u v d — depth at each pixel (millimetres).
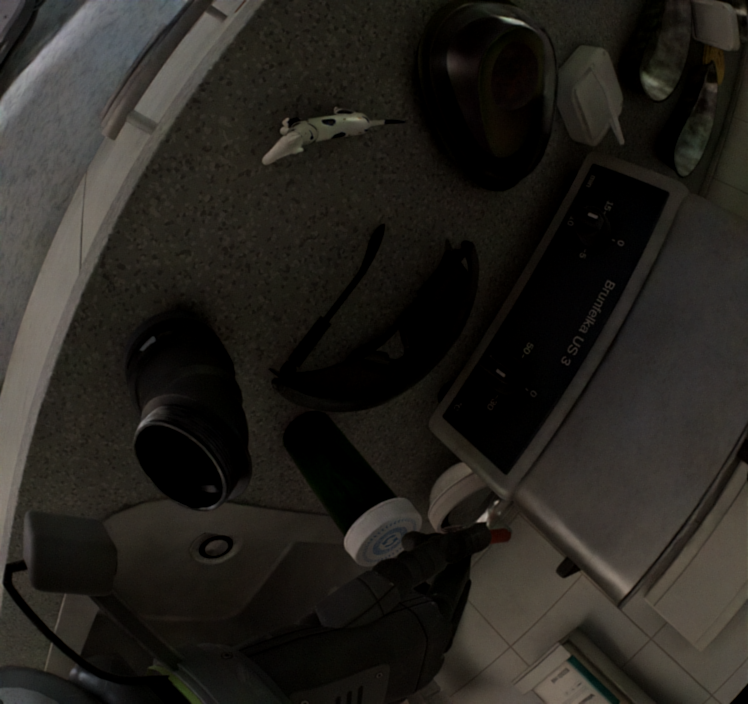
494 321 353
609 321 284
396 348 335
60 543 91
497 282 361
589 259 303
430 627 155
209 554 601
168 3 779
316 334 264
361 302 299
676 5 303
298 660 132
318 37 202
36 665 295
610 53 309
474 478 405
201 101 191
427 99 234
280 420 311
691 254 247
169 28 332
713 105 405
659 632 402
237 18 201
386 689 144
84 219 471
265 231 243
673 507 216
